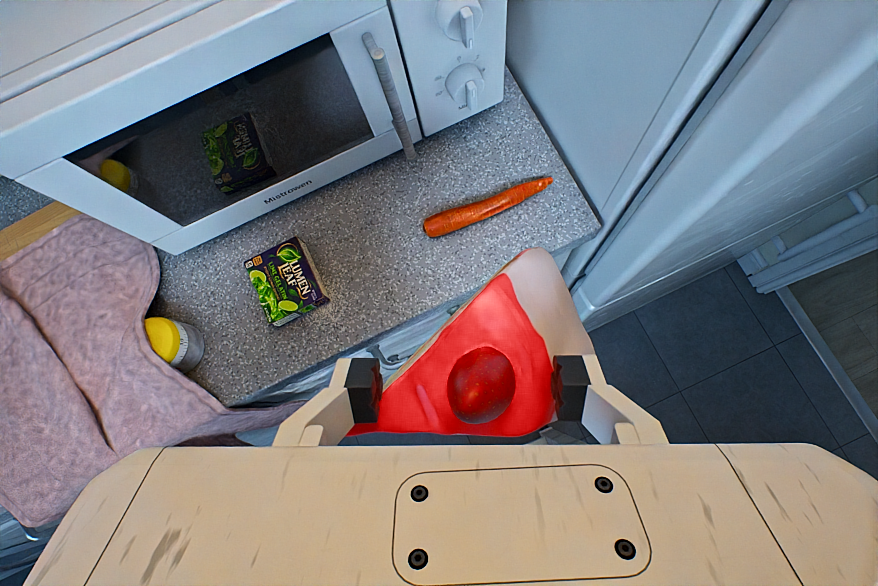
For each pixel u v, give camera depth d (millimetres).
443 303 573
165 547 109
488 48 506
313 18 383
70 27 372
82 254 601
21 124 358
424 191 607
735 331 1404
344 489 119
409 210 603
